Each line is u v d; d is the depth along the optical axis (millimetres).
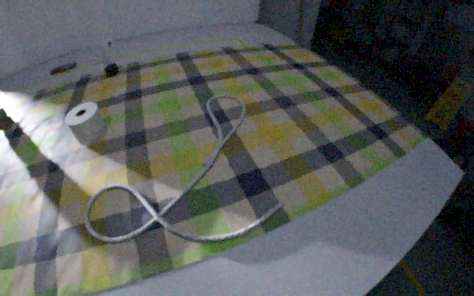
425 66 1971
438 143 1574
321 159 393
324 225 298
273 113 486
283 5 1363
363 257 260
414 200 331
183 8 920
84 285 204
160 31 957
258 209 313
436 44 2001
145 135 409
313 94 566
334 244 276
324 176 364
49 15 617
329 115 500
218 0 957
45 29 646
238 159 381
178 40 844
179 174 349
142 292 214
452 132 1764
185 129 429
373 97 599
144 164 357
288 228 294
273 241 279
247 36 920
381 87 2266
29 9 541
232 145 405
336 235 286
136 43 827
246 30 1001
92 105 377
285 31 1548
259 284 236
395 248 267
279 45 853
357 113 520
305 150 408
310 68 699
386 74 2639
